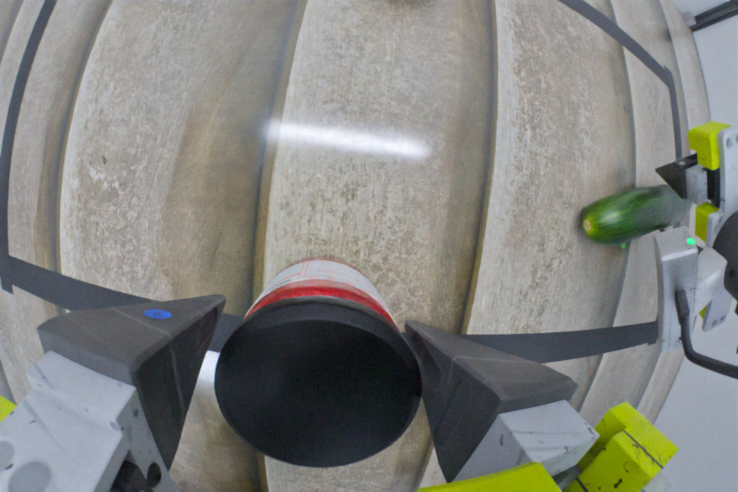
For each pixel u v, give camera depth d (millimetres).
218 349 147
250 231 143
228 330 146
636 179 178
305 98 138
